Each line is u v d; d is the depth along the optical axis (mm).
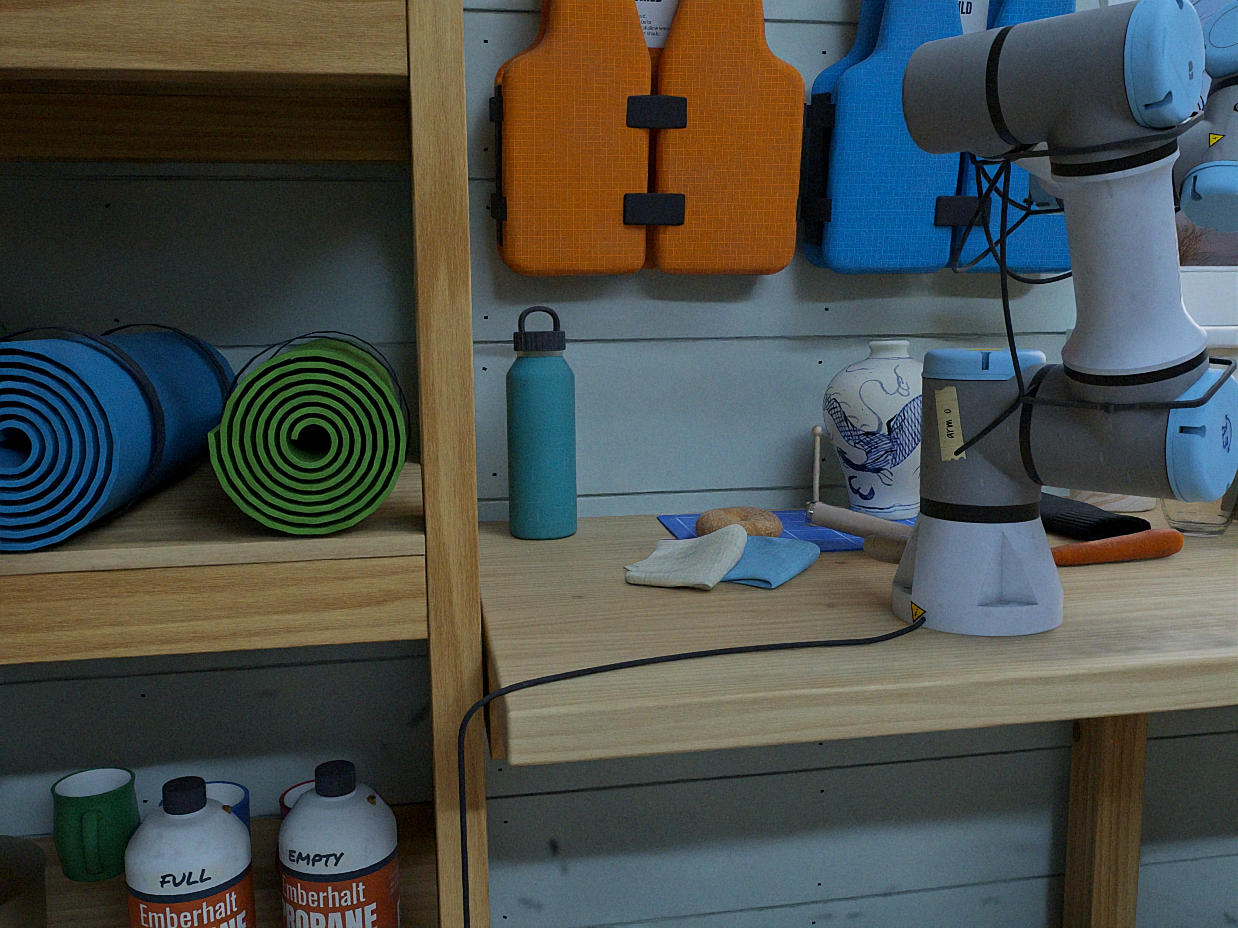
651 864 1422
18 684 1255
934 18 1205
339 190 1246
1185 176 827
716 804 1427
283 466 791
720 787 1425
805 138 1333
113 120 1142
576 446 1333
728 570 982
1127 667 752
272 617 805
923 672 743
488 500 1329
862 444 1227
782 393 1370
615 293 1317
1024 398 780
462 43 775
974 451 824
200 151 1161
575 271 1222
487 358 1301
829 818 1458
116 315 1222
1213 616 866
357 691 1325
